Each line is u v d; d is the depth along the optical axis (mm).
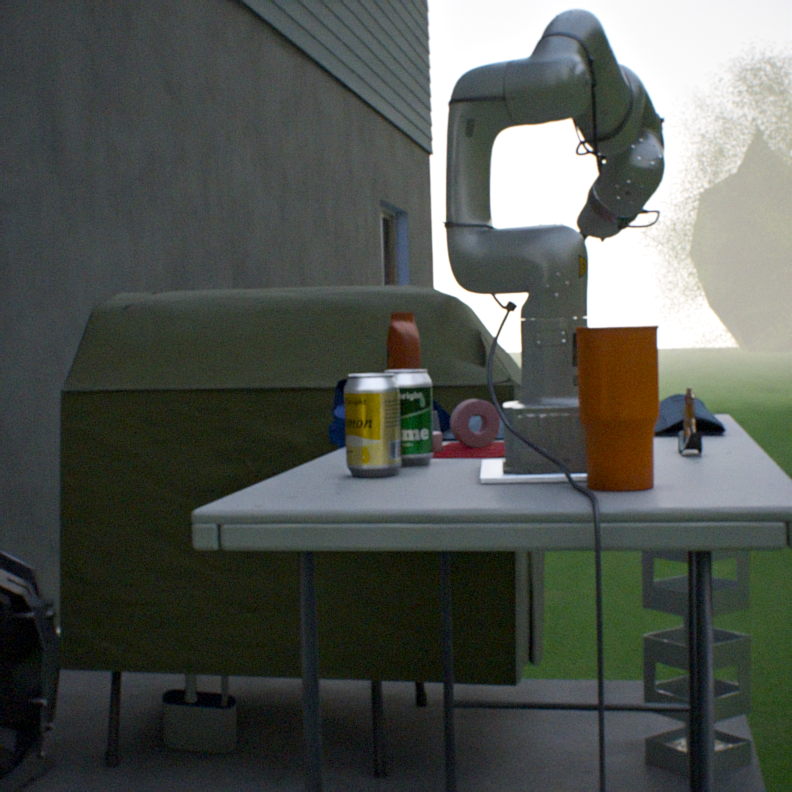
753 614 4268
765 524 1180
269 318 2717
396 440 1524
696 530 1191
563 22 1501
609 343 1304
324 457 1788
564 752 2732
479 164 1532
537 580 3041
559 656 3815
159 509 2624
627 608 4430
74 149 4564
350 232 8930
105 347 2737
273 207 7057
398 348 1698
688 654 2541
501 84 1487
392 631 2526
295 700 3191
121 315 2794
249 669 2581
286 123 7354
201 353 2681
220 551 2603
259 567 2588
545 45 1484
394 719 3009
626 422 1307
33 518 4198
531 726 2921
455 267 1522
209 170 6012
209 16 6050
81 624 2638
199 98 5891
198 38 5892
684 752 2563
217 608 2599
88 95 4689
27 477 4163
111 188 4883
